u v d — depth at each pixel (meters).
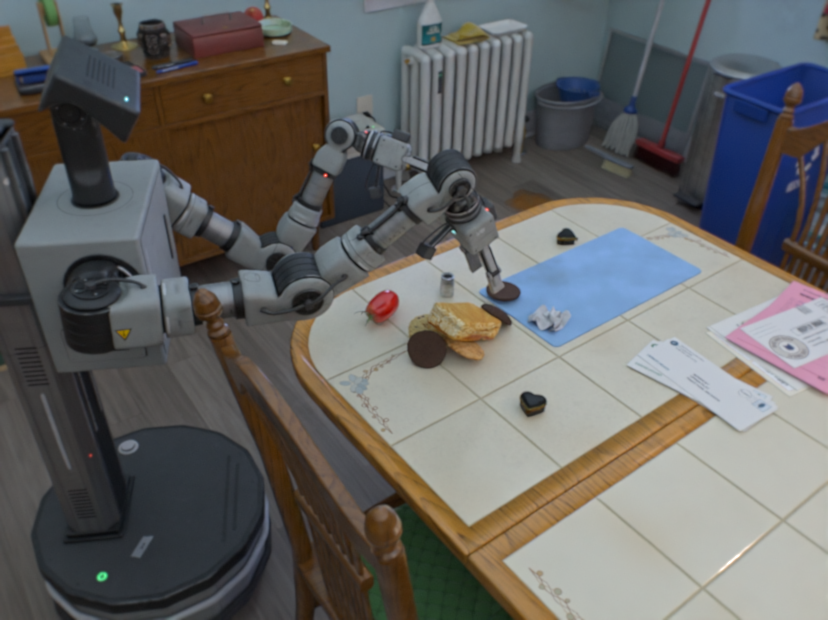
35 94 2.307
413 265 1.751
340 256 1.271
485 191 3.644
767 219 2.845
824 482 1.261
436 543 1.511
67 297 1.183
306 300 1.282
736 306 1.646
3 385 2.525
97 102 1.170
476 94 3.700
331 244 1.299
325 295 1.275
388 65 3.439
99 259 1.263
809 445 1.327
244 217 2.906
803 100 2.949
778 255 3.073
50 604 1.901
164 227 1.481
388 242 1.284
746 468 1.282
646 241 1.845
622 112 4.169
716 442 1.328
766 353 1.502
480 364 1.481
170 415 2.428
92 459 1.628
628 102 4.070
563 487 1.243
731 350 1.525
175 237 2.764
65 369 1.384
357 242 1.274
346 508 0.892
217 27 2.601
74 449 1.586
